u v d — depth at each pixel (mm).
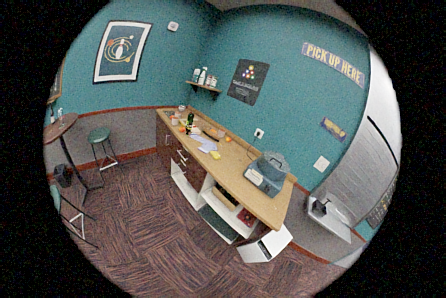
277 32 624
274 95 868
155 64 990
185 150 919
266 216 498
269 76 850
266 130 991
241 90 1078
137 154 1486
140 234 619
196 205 1093
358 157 372
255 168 710
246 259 668
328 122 585
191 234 883
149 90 1152
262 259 517
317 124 661
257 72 912
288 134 854
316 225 654
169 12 548
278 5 408
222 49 1105
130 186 1036
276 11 481
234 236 869
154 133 1585
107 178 890
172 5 472
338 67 377
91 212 373
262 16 618
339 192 499
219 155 868
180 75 1359
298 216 826
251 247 669
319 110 626
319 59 480
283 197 668
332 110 542
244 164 900
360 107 324
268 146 1004
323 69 493
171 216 987
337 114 515
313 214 535
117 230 481
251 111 1058
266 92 911
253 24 734
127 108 1027
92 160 786
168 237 750
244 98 1076
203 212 1096
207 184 937
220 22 984
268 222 465
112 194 780
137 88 1003
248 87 1017
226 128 1315
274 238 677
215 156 837
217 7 792
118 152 1175
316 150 695
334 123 547
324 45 378
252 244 670
